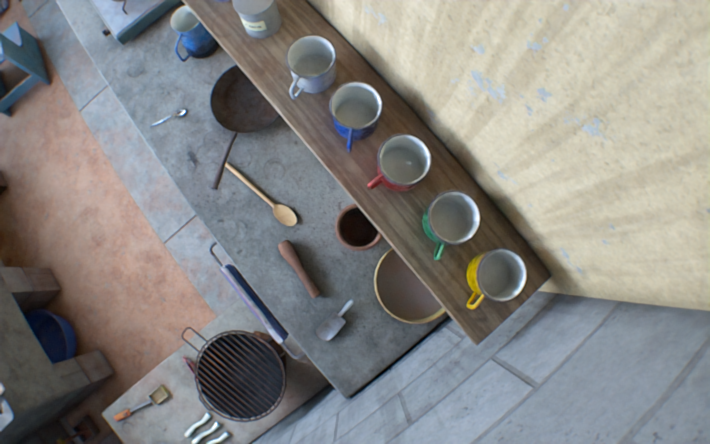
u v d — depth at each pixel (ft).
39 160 6.867
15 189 6.804
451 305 2.325
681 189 1.016
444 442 1.891
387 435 2.454
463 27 1.435
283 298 3.885
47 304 6.541
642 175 1.140
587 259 1.837
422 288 3.879
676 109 0.862
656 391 1.112
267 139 4.067
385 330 3.846
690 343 1.153
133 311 6.533
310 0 2.529
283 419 5.040
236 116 4.085
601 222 1.528
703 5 0.615
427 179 2.411
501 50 1.348
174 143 4.071
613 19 0.854
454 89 1.856
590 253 1.773
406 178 2.398
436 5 1.470
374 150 2.432
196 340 5.113
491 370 2.248
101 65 4.194
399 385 3.193
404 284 3.885
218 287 6.556
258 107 4.094
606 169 1.288
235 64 4.169
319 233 3.956
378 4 1.843
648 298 1.540
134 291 6.574
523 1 1.080
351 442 2.757
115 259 6.639
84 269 6.618
